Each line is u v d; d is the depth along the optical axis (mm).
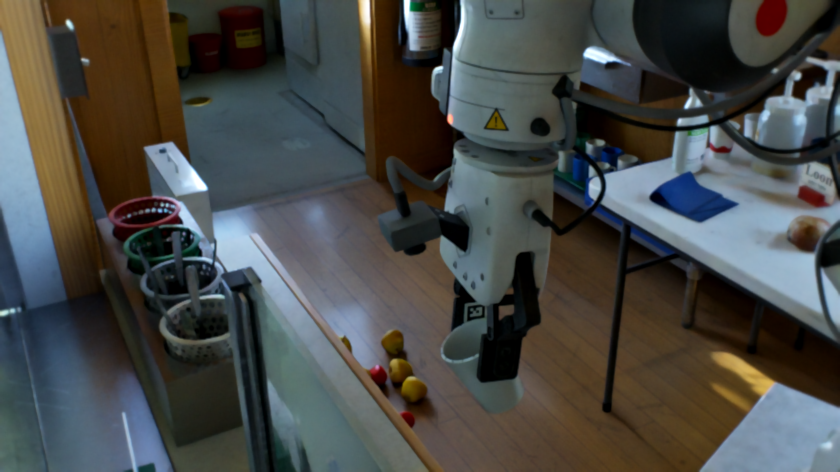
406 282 3235
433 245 3497
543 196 567
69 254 1386
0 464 1068
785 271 1813
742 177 2256
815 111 2764
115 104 3345
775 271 1814
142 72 3343
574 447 2404
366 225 3670
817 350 2799
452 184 628
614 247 3455
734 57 481
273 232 3626
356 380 1209
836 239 896
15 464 1067
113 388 1197
